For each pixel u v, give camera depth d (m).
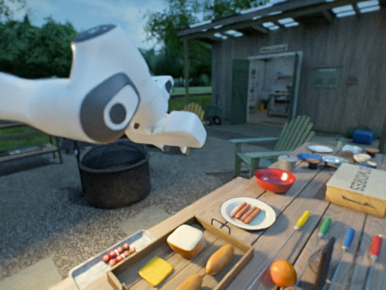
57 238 1.975
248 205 1.063
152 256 0.781
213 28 5.820
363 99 5.019
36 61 33.742
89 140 0.301
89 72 0.286
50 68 35.873
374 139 4.978
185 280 0.640
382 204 0.968
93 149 2.487
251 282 0.682
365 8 4.544
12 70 33.072
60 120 0.295
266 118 8.034
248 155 2.389
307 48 5.599
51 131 0.333
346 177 1.177
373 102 4.905
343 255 0.780
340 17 4.994
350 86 5.139
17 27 32.837
